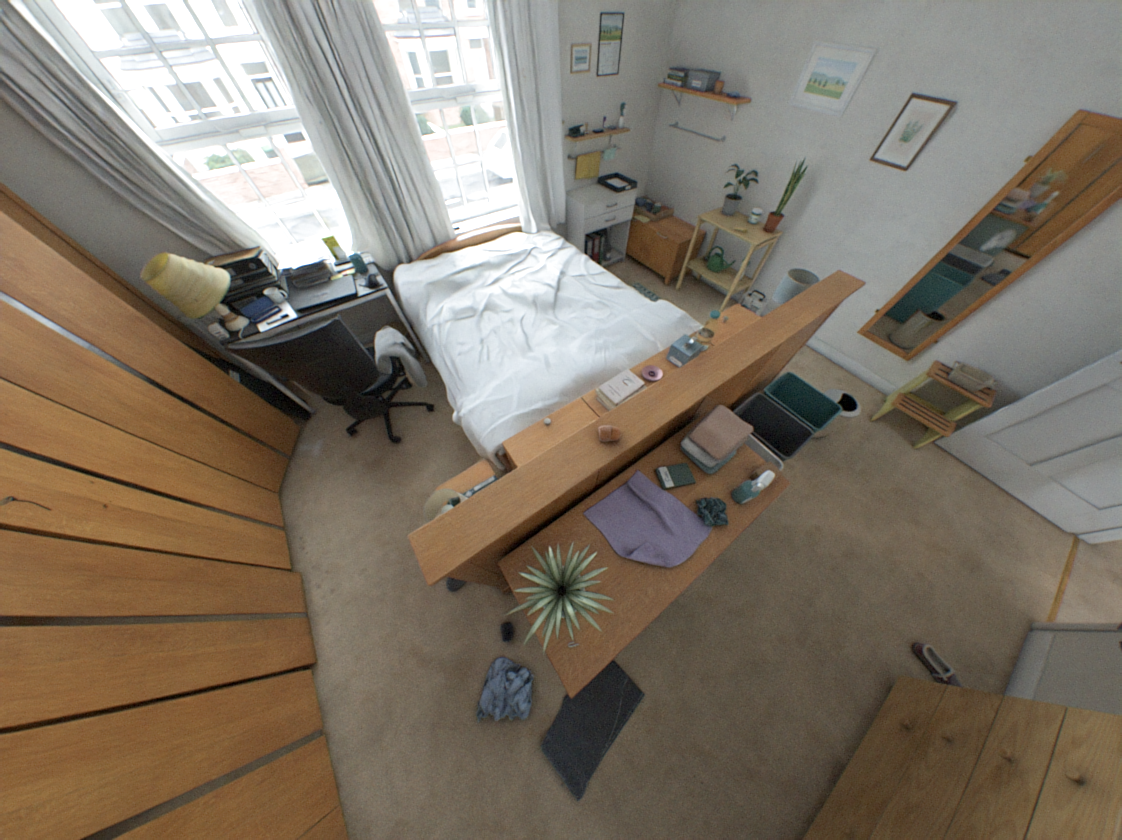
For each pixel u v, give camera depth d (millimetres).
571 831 1152
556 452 944
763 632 1537
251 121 1613
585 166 2704
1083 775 733
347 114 1600
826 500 1939
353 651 1467
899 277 2057
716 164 2651
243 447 1685
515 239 2483
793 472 2049
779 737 1312
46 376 987
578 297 2125
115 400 1166
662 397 1073
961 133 1564
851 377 2555
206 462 1476
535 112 2172
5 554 706
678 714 1357
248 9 1371
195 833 749
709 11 2151
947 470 2067
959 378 1918
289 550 1724
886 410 2185
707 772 1250
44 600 731
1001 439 1889
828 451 2145
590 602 723
